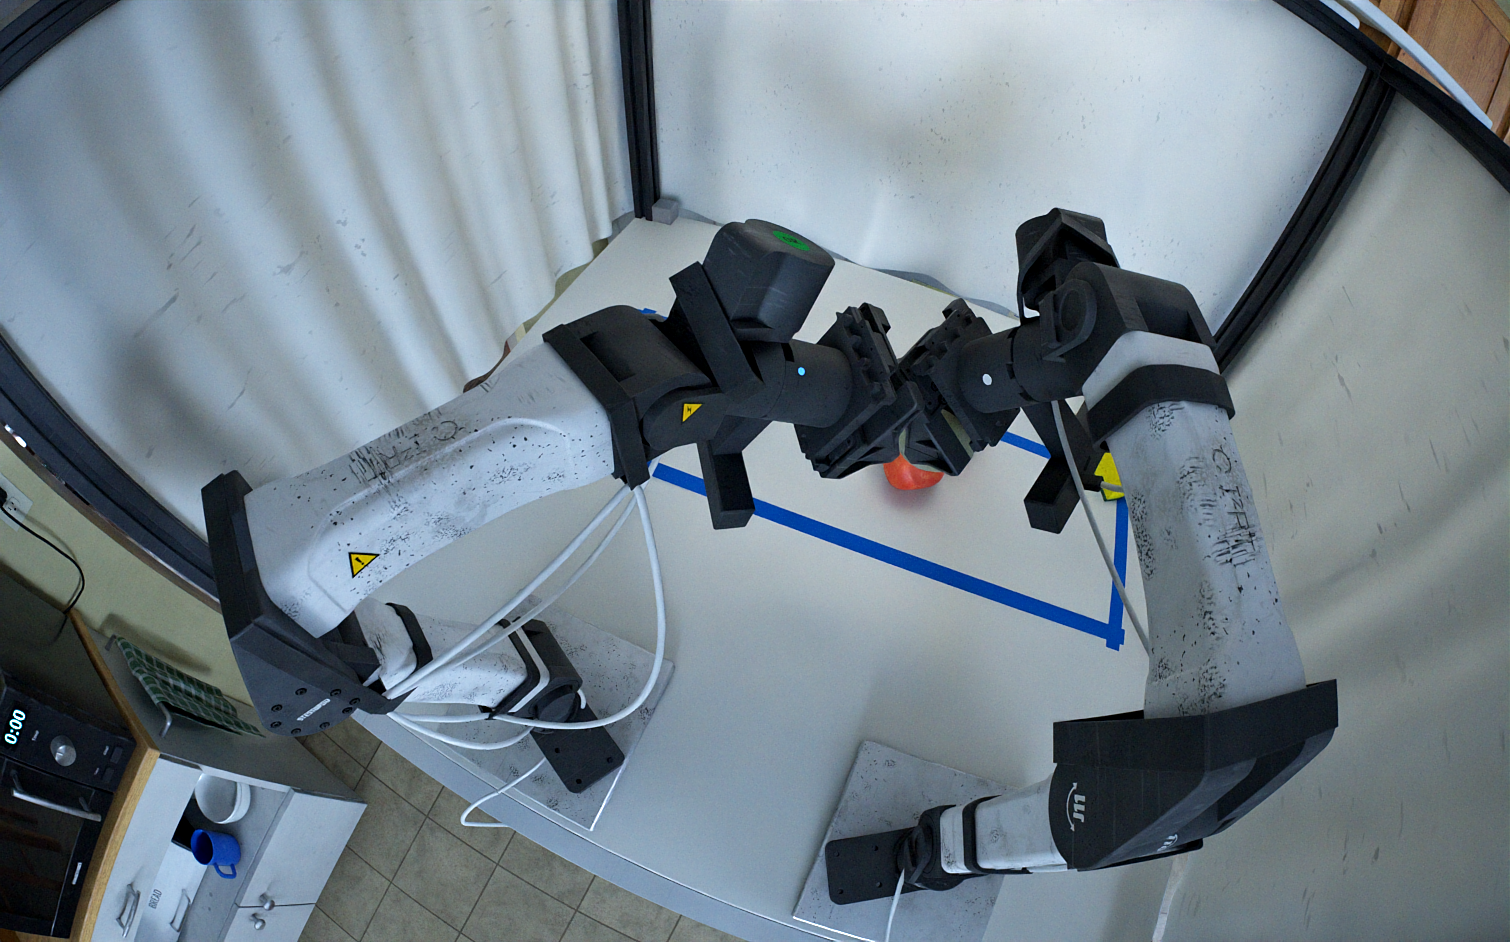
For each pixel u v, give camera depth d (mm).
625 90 875
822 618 671
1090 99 638
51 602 574
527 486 282
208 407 432
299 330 522
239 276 428
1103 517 750
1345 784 289
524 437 260
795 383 368
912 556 716
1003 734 589
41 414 223
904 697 618
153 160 284
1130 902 456
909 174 864
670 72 883
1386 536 353
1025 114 699
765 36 771
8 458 456
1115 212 742
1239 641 164
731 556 713
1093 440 266
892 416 388
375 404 666
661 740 588
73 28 128
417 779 1276
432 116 573
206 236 373
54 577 582
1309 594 466
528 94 714
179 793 588
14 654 341
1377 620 331
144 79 236
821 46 761
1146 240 756
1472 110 151
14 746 277
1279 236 610
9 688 287
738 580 696
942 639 656
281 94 380
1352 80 360
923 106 760
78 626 597
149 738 544
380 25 428
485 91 618
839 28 723
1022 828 291
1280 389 629
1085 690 613
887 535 732
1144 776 174
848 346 397
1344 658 366
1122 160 672
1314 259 558
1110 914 452
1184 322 248
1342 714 342
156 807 534
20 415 203
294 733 242
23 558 505
